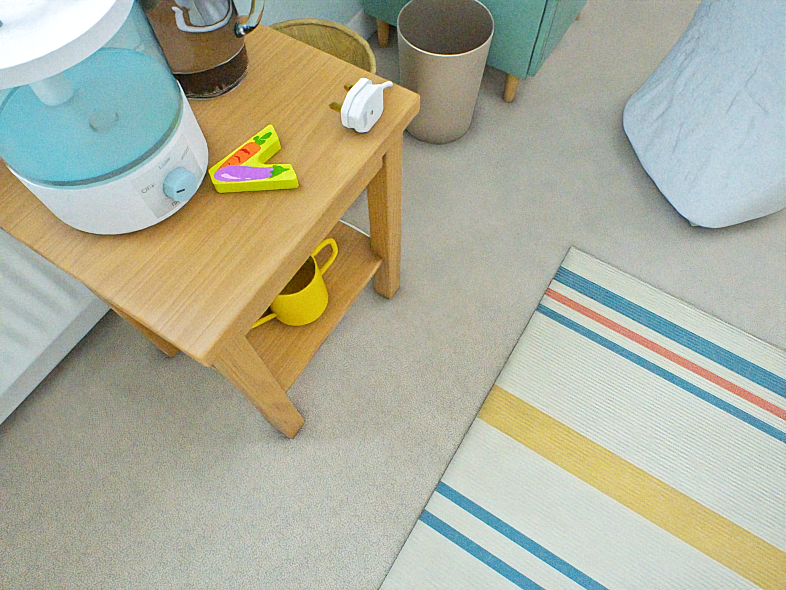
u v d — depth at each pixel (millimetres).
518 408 959
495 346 1017
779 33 799
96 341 1024
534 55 1143
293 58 658
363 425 950
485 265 1097
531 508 883
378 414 959
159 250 534
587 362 997
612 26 1429
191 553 858
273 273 525
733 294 1065
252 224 547
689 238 1125
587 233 1131
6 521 880
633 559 848
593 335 1022
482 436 936
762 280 1079
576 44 1397
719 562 845
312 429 947
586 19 1442
